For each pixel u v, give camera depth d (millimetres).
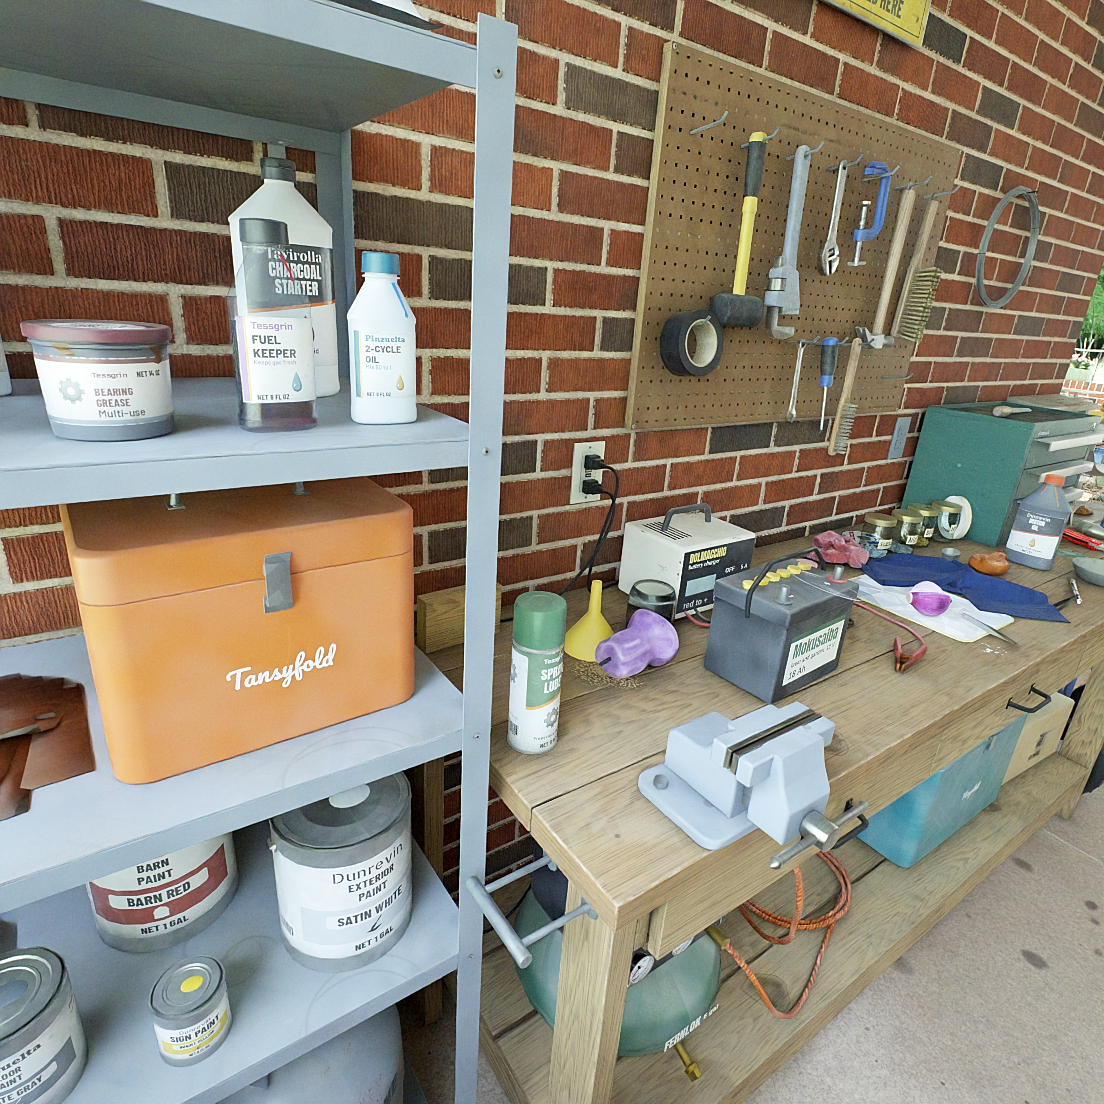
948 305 1798
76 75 661
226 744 645
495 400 614
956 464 1821
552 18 944
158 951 821
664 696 995
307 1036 745
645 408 1260
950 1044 1418
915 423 1897
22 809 575
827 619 1020
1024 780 1947
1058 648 1242
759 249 1295
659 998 1082
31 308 726
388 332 608
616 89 1036
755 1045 1194
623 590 1316
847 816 711
